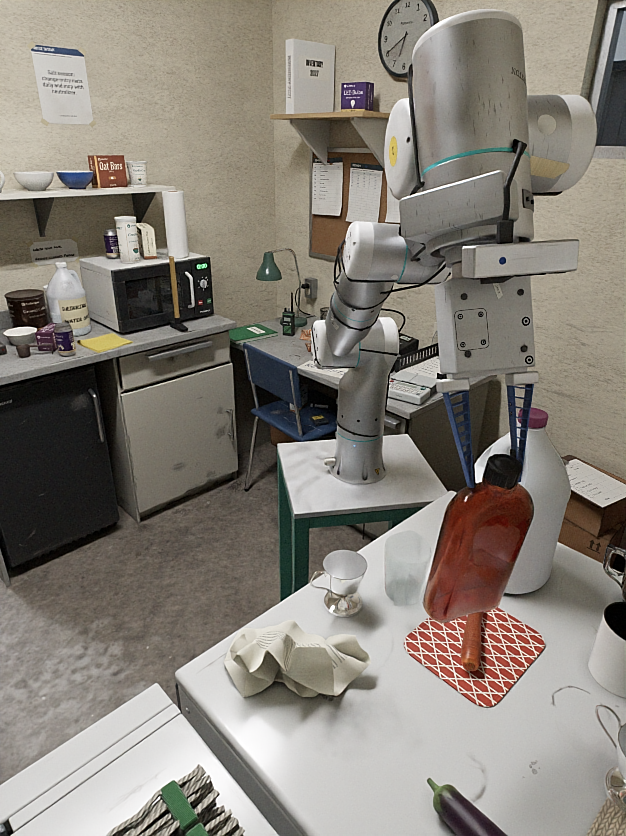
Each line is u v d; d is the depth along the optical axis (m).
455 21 0.471
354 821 0.615
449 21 0.474
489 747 0.693
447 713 0.733
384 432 2.276
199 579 2.357
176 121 2.733
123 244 2.390
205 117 2.828
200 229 3.015
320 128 2.800
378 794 0.641
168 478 2.706
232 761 0.715
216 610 2.202
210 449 2.830
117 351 2.265
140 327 2.454
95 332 2.456
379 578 0.960
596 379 2.236
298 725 0.716
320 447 1.651
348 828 0.609
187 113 2.757
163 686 1.893
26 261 2.475
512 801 0.636
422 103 0.505
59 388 2.201
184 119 2.757
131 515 2.732
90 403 2.312
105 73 2.447
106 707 1.821
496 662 0.804
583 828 0.612
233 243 3.188
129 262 2.423
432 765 0.672
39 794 0.637
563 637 0.849
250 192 3.156
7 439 2.127
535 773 0.665
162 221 2.851
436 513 1.130
